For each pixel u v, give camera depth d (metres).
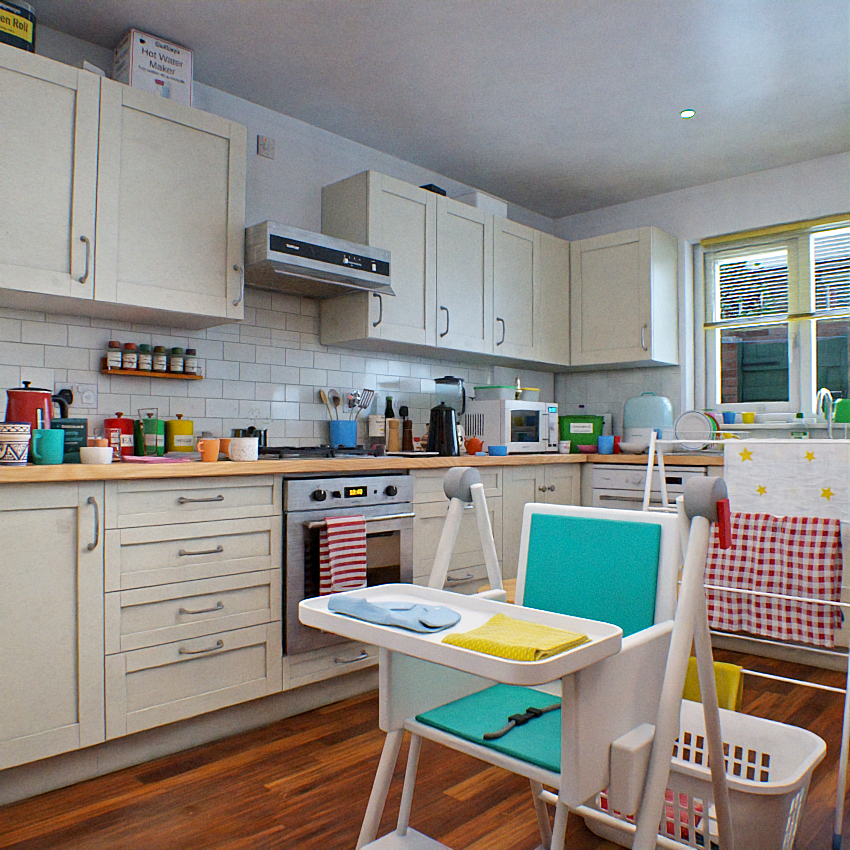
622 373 4.276
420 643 0.947
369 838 1.280
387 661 1.224
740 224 3.801
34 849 1.636
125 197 2.290
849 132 3.216
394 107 3.059
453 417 3.121
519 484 3.389
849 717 1.696
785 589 1.902
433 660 0.931
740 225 3.801
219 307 2.528
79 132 2.175
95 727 1.958
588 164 3.686
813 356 3.670
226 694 2.257
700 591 1.088
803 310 3.679
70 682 1.920
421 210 3.281
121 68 2.460
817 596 1.841
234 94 2.933
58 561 1.903
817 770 2.063
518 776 2.058
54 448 1.943
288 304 3.134
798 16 2.325
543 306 3.965
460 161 3.665
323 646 2.540
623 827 1.458
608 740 1.023
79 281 2.178
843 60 2.592
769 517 1.941
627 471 3.586
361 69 2.735
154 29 2.442
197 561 2.199
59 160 2.140
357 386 3.417
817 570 1.841
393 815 1.837
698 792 1.531
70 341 2.469
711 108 3.023
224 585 2.257
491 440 3.568
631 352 3.882
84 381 2.503
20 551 1.834
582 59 2.646
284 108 3.066
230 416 2.925
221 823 1.783
